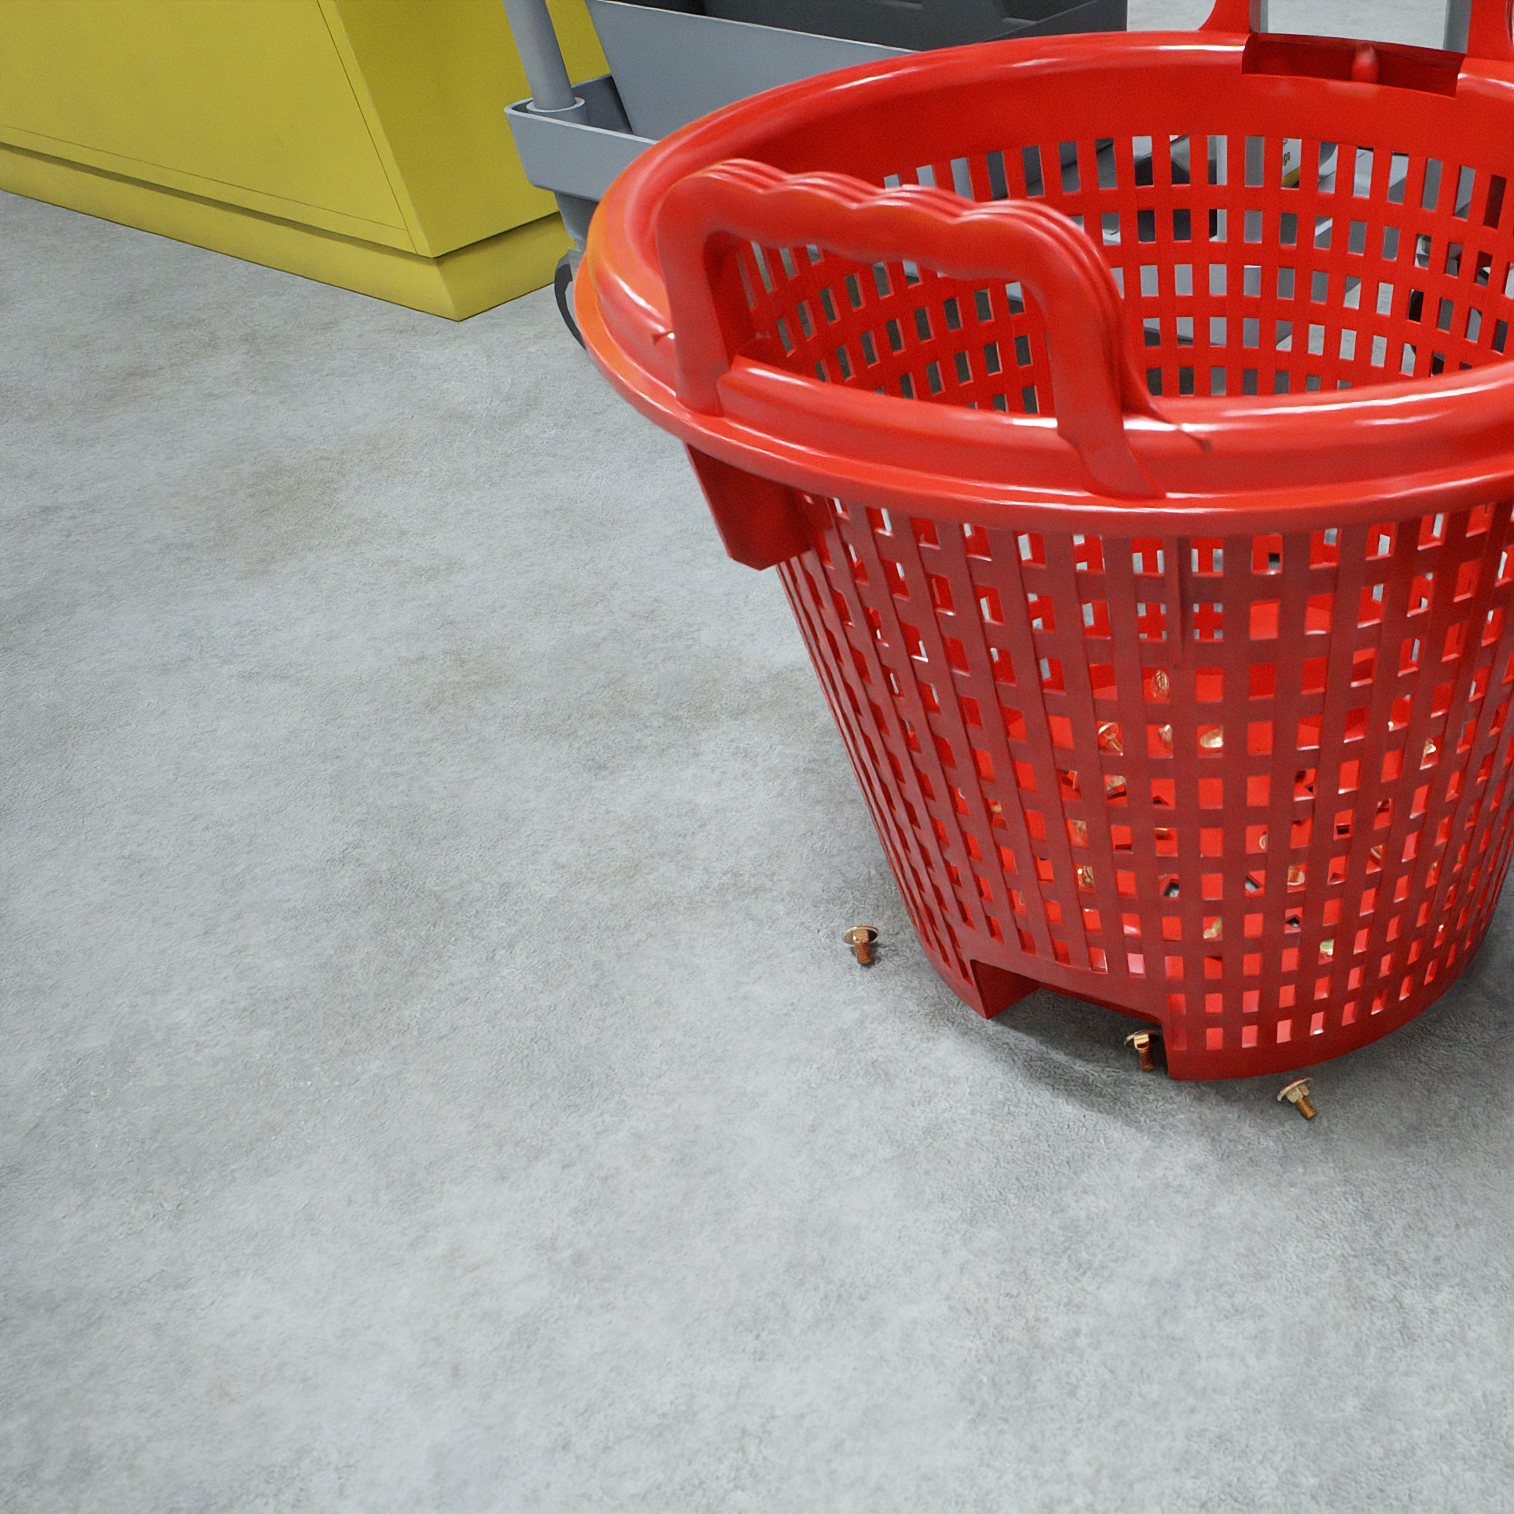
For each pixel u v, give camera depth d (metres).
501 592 1.025
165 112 1.390
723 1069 0.708
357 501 1.121
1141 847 0.573
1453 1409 0.580
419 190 1.295
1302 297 0.779
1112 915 0.609
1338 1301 0.616
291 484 1.141
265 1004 0.738
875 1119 0.686
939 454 0.418
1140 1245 0.636
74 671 0.953
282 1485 0.557
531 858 0.820
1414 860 0.620
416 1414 0.578
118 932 0.776
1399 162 1.187
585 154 1.113
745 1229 0.641
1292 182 1.103
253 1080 0.702
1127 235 0.763
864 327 0.706
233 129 1.353
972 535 0.815
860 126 0.667
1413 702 0.539
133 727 0.909
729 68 1.098
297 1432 0.572
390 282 1.388
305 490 1.134
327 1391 0.585
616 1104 0.692
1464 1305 0.615
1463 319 0.739
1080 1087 0.700
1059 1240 0.638
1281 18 2.247
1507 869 0.739
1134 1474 0.561
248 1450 0.567
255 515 1.105
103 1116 0.686
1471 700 0.561
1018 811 0.573
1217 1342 0.602
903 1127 0.682
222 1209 0.648
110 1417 0.577
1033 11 1.208
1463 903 0.684
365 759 0.886
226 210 1.449
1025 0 1.206
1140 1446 0.569
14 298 1.414
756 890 0.801
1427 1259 0.631
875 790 0.644
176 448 1.185
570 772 0.877
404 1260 0.629
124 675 0.950
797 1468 0.562
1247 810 0.558
